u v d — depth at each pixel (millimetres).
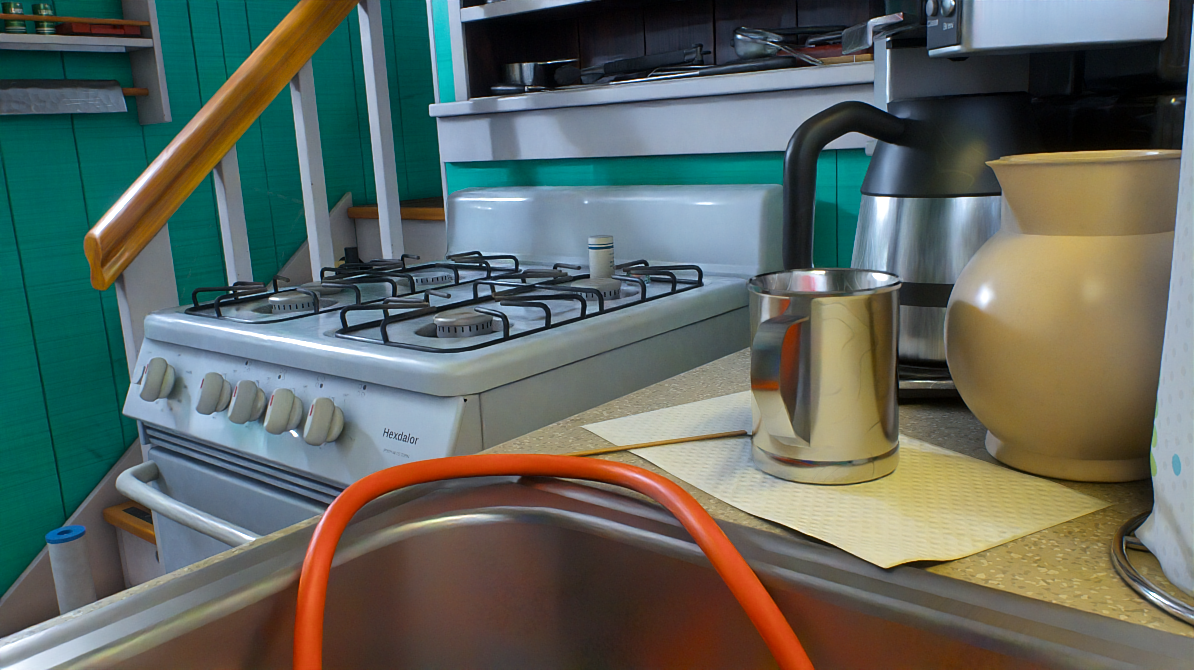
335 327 1048
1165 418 392
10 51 1844
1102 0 580
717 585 435
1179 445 379
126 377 2070
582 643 494
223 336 1087
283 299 1207
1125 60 630
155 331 1192
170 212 1298
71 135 1942
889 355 512
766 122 1271
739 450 580
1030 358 480
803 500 498
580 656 496
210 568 442
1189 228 366
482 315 1016
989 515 467
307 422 922
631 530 467
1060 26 582
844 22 1342
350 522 493
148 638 393
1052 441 496
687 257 1302
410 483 518
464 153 1650
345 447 933
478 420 868
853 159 1222
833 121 652
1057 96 721
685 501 453
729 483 528
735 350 1203
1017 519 461
